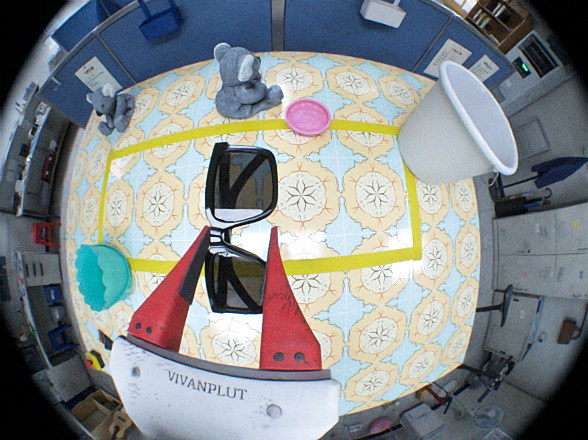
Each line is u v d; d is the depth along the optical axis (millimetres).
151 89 459
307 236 434
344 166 463
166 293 85
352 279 428
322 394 50
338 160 464
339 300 419
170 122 446
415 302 431
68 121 1060
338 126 478
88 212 383
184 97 461
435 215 468
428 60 601
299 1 381
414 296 433
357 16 440
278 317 82
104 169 408
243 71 299
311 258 428
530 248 849
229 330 389
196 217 420
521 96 673
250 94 386
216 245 124
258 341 391
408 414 1000
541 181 711
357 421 1063
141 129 437
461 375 1181
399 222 456
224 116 439
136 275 382
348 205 450
